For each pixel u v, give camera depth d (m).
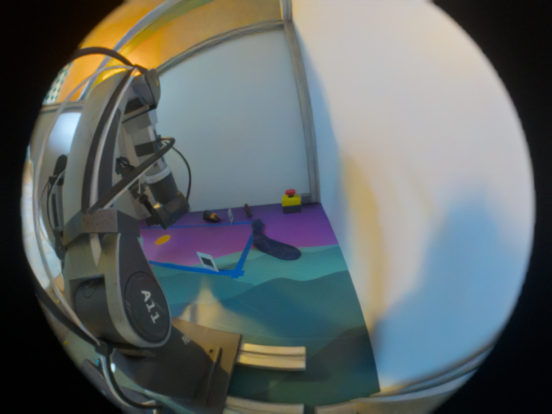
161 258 0.377
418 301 0.069
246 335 0.176
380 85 0.089
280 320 0.198
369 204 0.173
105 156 0.068
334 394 0.075
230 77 0.484
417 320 0.063
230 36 0.376
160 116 0.559
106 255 0.053
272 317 0.205
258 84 0.494
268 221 0.534
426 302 0.060
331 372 0.106
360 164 0.185
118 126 0.082
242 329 0.186
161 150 0.117
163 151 0.119
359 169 0.192
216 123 0.572
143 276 0.078
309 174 0.589
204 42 0.368
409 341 0.062
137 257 0.079
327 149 0.374
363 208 0.194
